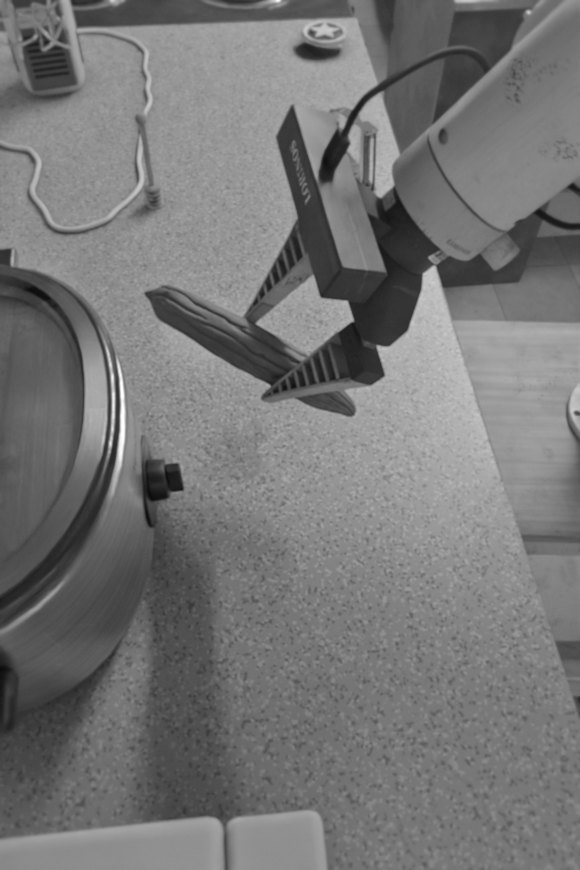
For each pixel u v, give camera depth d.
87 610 0.419
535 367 0.869
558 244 2.128
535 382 0.855
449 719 0.481
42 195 0.807
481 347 0.887
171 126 0.888
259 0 1.083
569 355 0.880
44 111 0.906
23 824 0.444
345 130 0.374
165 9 1.079
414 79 1.681
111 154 0.853
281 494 0.582
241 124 0.892
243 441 0.612
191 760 0.465
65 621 0.403
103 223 0.775
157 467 0.506
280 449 0.608
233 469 0.596
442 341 0.681
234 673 0.498
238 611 0.524
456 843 0.439
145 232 0.771
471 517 0.571
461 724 0.479
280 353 0.518
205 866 0.207
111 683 0.494
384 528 0.565
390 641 0.512
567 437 0.808
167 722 0.479
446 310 0.705
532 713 0.484
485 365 0.870
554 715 0.483
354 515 0.571
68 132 0.879
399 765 0.464
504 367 0.868
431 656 0.506
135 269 0.737
